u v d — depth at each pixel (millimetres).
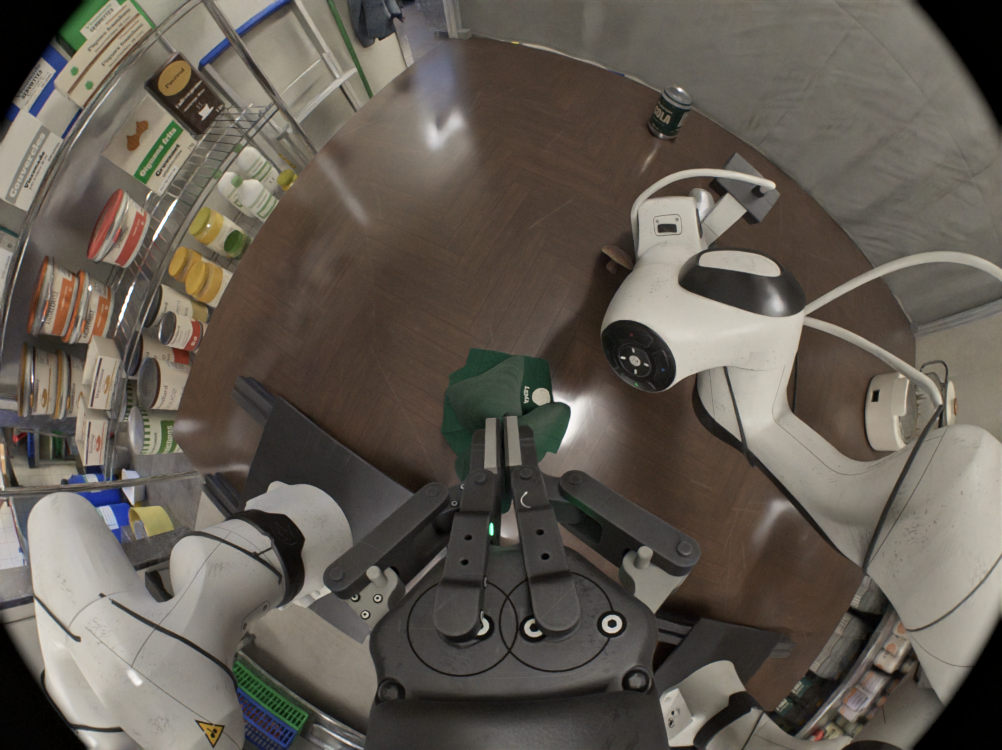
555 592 70
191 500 1323
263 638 1200
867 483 99
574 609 65
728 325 191
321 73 811
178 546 163
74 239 275
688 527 410
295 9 453
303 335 466
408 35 1766
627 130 501
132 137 269
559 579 74
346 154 513
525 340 453
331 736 896
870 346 123
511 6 440
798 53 204
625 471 426
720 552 400
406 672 57
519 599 77
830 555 375
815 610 356
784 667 337
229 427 451
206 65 363
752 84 351
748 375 206
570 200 480
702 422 279
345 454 395
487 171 492
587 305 457
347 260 479
